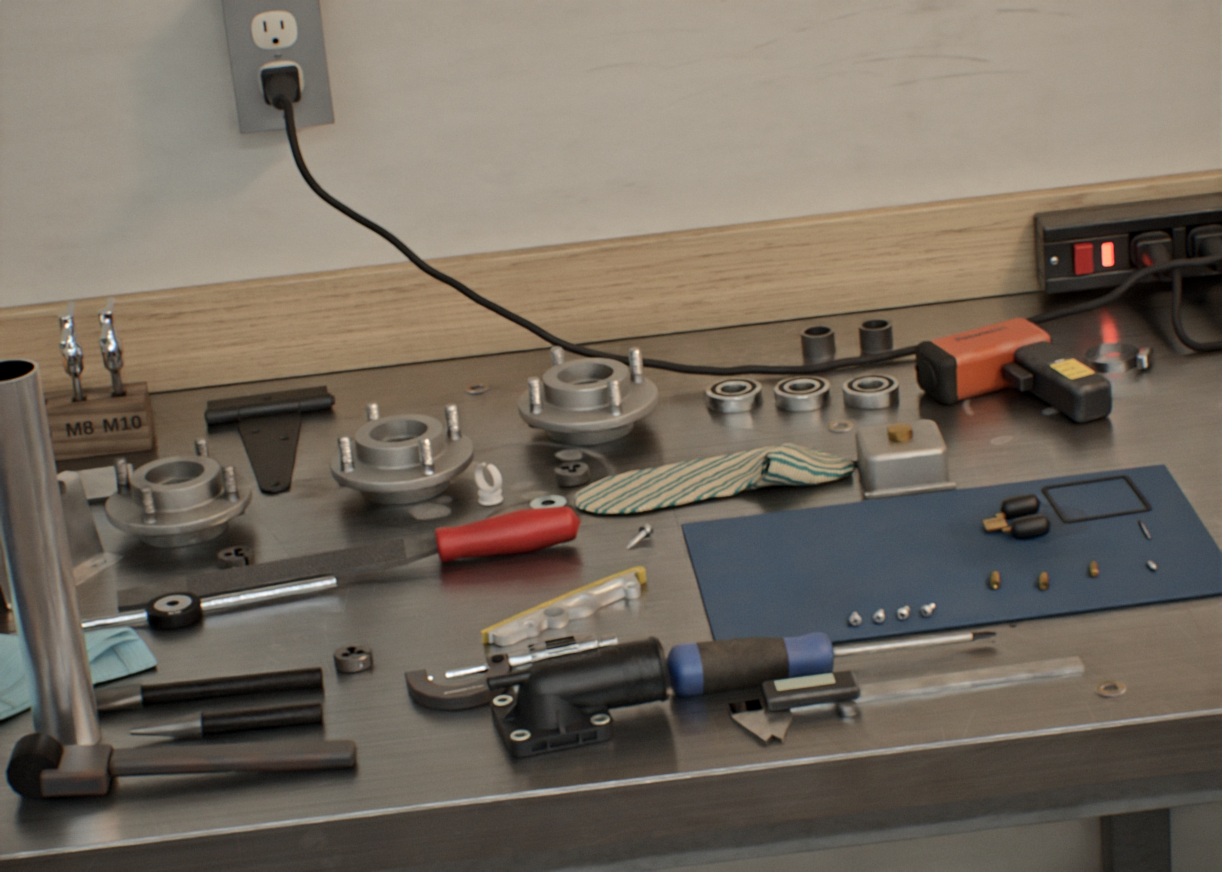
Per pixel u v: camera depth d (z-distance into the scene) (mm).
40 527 2053
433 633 2224
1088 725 2024
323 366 2677
